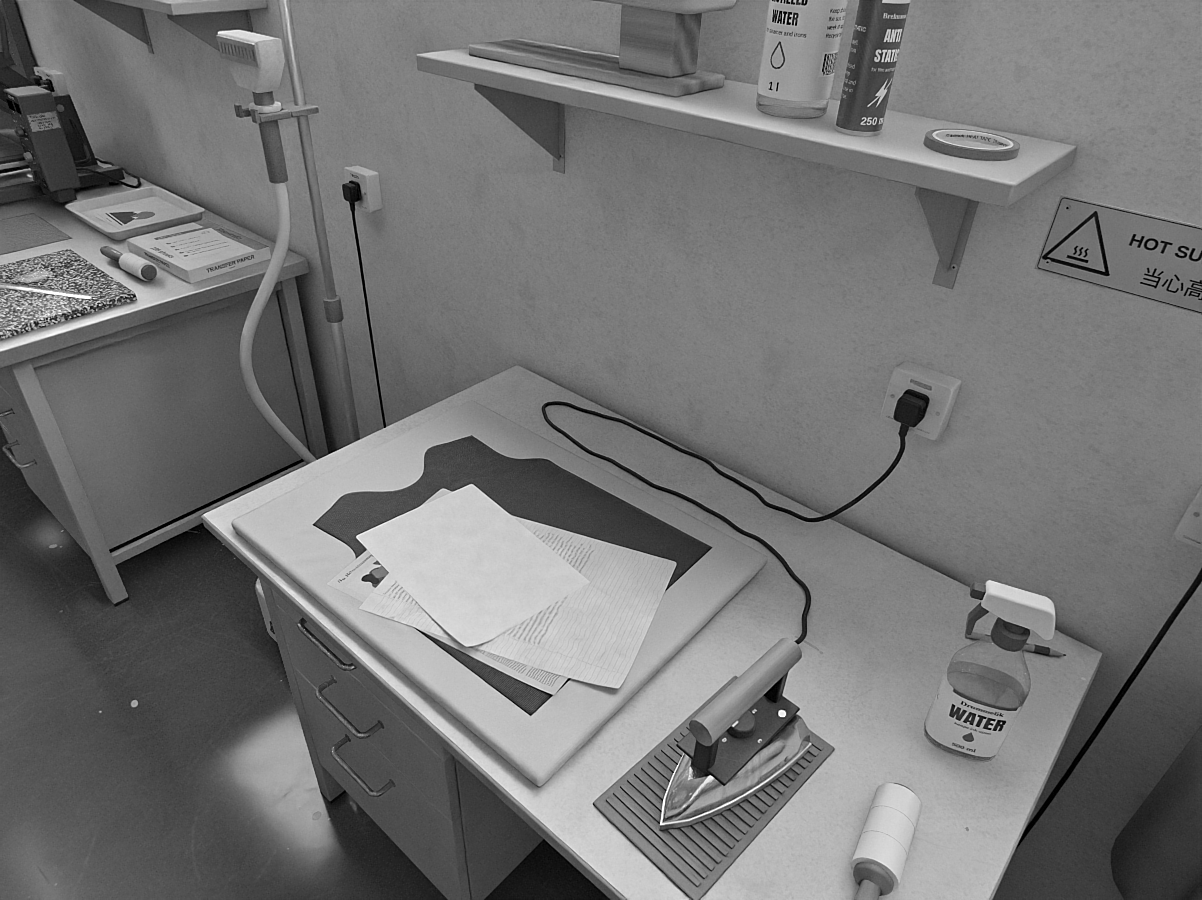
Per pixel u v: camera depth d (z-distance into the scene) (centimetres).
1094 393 98.5
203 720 188.1
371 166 179.9
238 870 159.6
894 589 118.2
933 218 91.3
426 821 130.5
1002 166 80.1
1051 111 89.3
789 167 113.1
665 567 116.8
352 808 171.4
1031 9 86.6
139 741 182.8
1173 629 103.8
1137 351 93.4
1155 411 94.7
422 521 123.3
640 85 104.6
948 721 92.6
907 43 96.3
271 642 208.2
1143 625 106.2
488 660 101.6
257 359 223.5
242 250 209.1
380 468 134.5
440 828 127.1
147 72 235.5
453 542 119.5
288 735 185.6
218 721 188.0
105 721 186.8
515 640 104.4
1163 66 81.1
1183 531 94.8
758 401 134.1
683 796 84.6
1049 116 89.6
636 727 97.1
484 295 171.8
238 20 186.7
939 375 110.0
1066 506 106.6
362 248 196.4
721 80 107.6
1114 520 103.2
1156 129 83.6
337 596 110.0
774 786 90.3
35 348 173.3
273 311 221.3
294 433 243.2
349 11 162.8
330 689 135.8
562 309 157.1
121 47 240.4
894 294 110.5
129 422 203.0
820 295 118.2
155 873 158.5
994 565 117.4
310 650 134.2
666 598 111.8
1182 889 99.8
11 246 215.4
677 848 84.0
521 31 135.2
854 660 106.8
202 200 246.2
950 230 97.8
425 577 113.3
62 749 180.3
